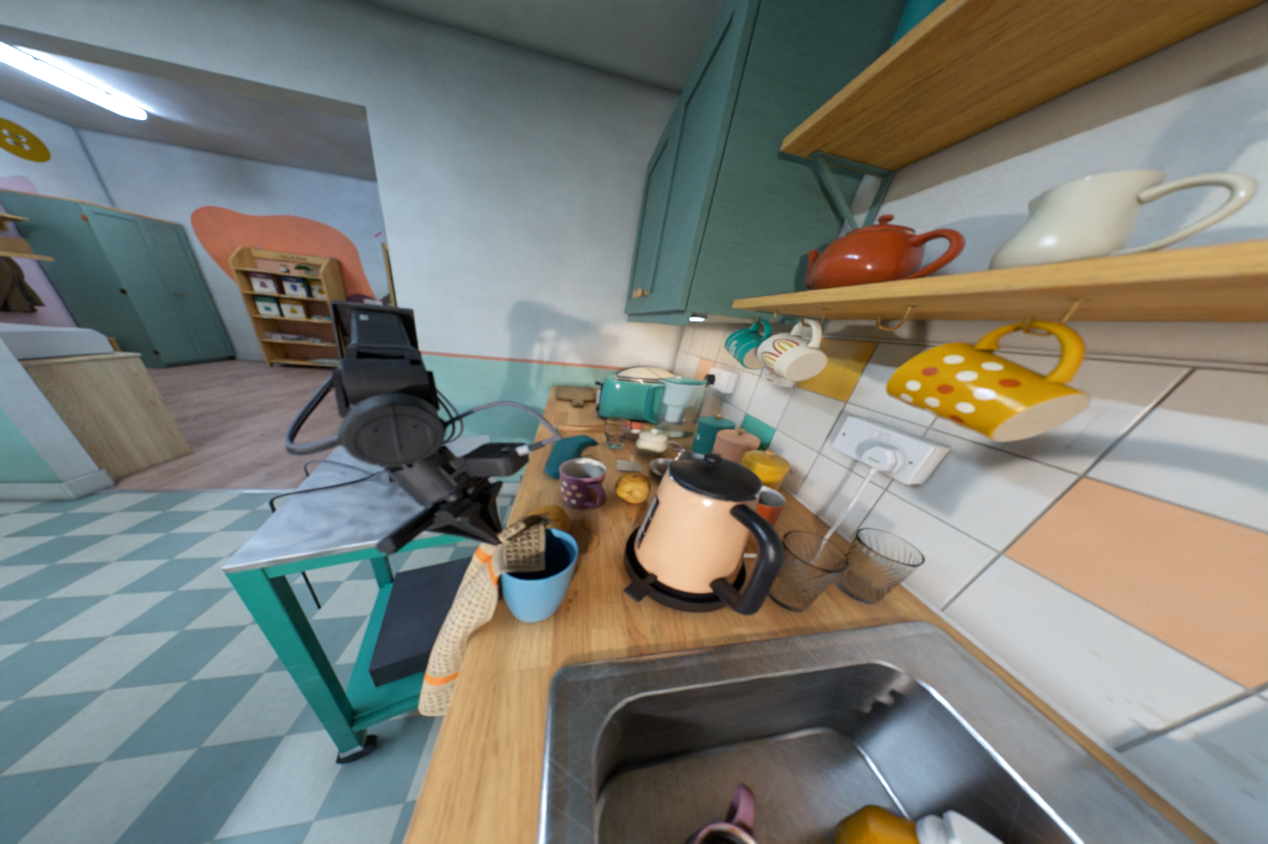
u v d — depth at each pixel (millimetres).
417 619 800
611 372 1568
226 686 822
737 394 982
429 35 947
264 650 913
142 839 588
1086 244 245
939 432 445
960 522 413
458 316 1329
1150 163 301
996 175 414
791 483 720
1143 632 281
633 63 1003
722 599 356
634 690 295
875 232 409
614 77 1059
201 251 3632
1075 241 248
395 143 1046
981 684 337
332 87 964
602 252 1305
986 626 380
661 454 858
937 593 431
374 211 3722
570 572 329
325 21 902
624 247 1310
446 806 216
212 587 1081
